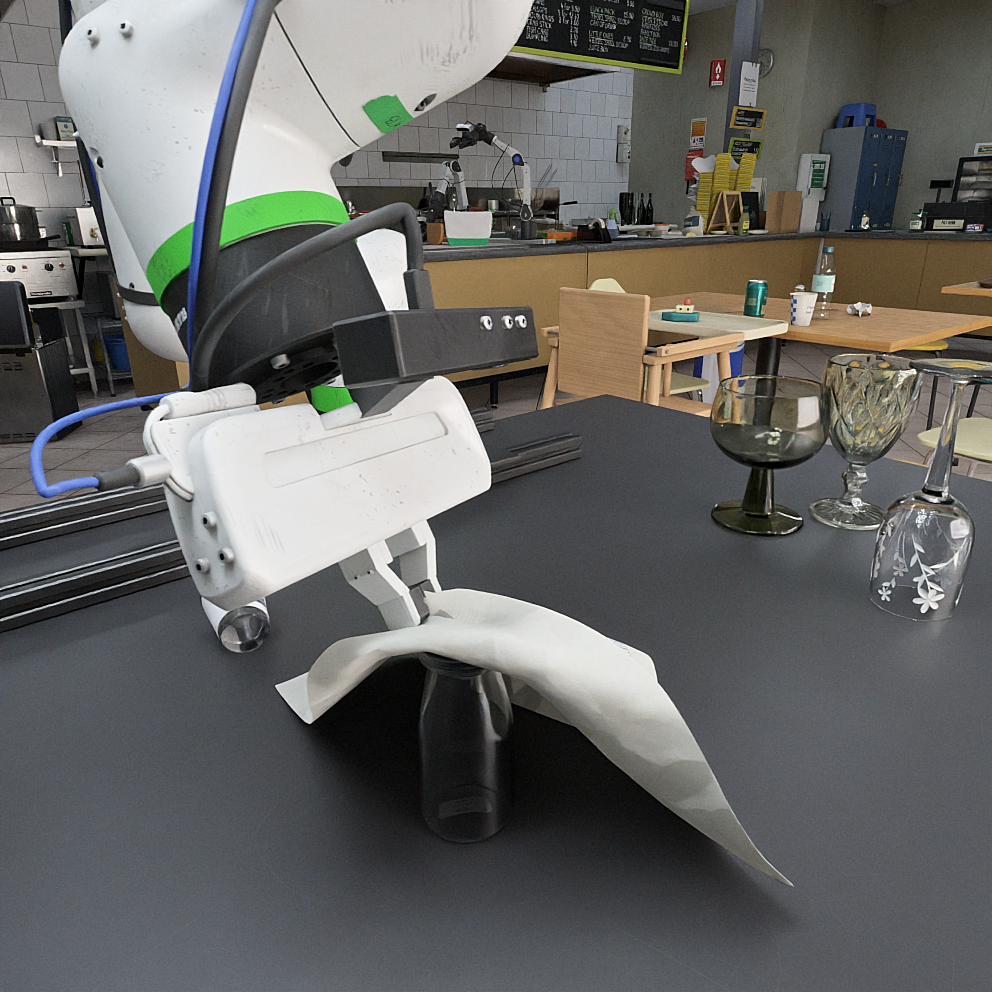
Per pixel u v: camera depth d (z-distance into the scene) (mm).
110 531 765
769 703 486
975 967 316
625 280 4544
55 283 4282
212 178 278
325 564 315
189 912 346
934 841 379
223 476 286
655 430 1086
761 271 5427
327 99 330
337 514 329
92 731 469
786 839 381
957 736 454
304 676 516
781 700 489
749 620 584
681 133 8312
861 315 2361
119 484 268
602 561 685
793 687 502
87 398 4618
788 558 686
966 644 548
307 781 425
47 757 447
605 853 375
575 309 1909
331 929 337
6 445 3690
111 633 578
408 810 403
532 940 331
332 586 646
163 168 319
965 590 625
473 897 352
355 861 372
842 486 860
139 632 579
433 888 357
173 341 740
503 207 6727
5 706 494
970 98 7283
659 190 8721
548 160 7071
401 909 346
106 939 334
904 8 7533
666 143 8493
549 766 434
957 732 457
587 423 1127
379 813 402
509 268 3953
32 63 4436
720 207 5445
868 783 418
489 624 357
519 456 868
